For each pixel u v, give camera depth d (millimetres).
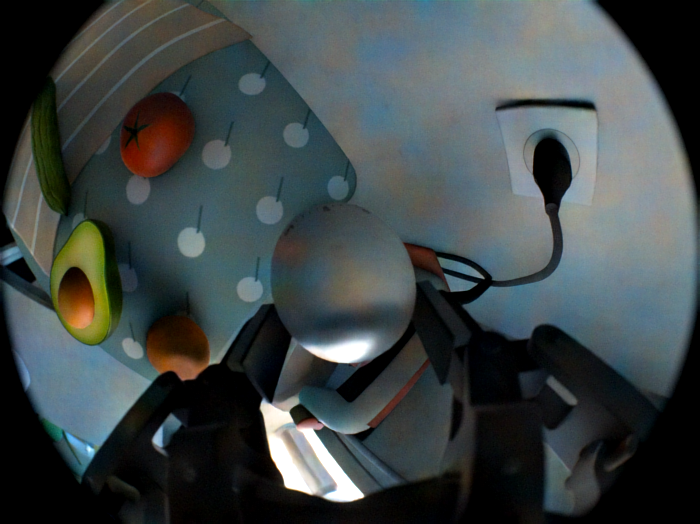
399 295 54
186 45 75
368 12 82
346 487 1442
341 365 198
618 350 90
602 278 100
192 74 95
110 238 73
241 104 135
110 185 80
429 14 64
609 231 74
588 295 128
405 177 248
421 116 157
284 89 153
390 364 169
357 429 142
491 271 268
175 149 88
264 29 129
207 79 107
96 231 58
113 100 51
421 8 62
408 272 61
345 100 193
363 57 130
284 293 57
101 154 64
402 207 309
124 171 87
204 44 86
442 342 50
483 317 411
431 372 446
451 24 63
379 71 137
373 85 155
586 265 116
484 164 152
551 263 76
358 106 191
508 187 149
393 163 240
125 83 52
